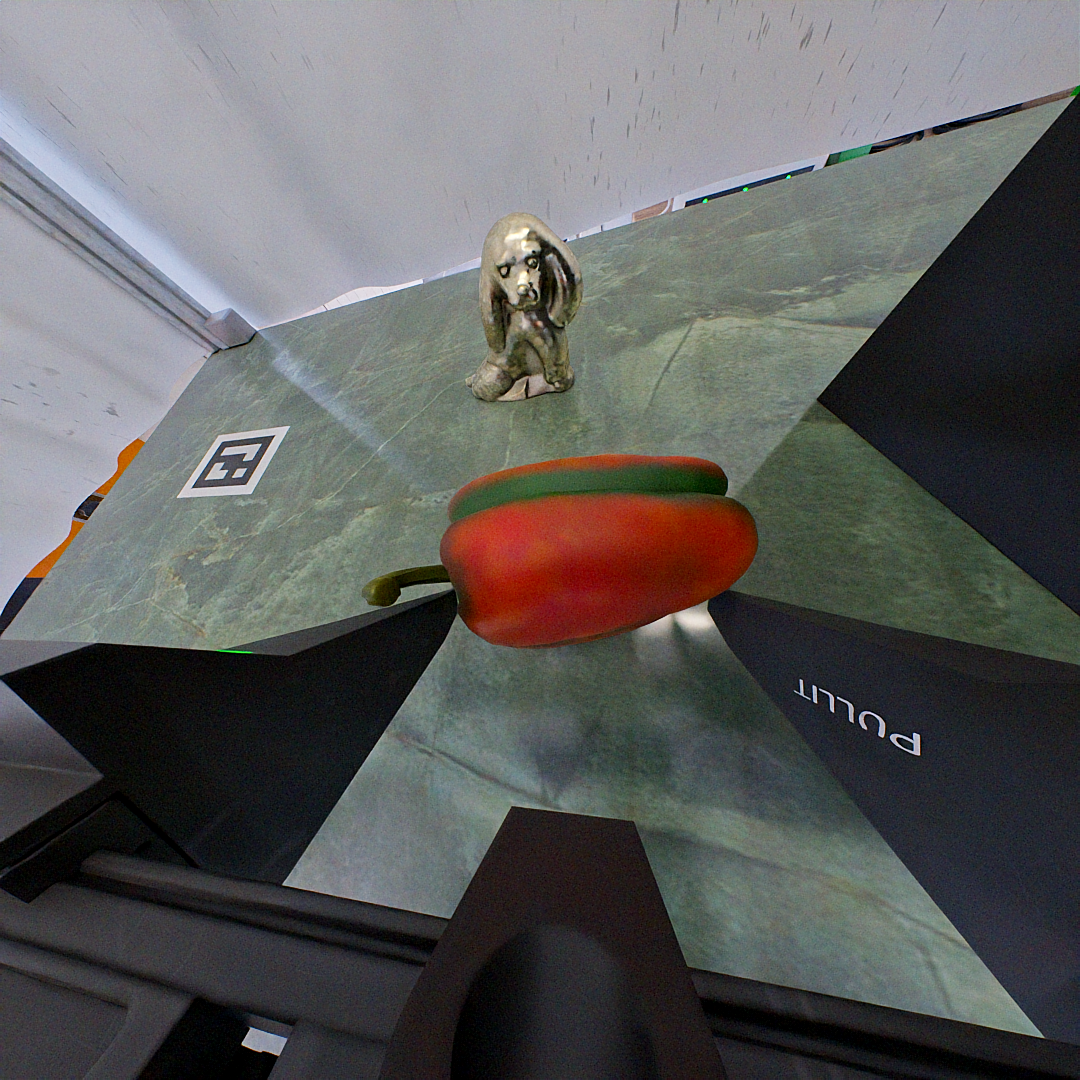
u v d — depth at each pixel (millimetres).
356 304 307
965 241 82
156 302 302
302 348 298
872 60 176
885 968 74
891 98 186
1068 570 88
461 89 192
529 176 221
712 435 145
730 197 219
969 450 98
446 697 127
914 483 115
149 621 194
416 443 198
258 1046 98
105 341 296
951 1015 70
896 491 116
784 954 79
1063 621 91
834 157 474
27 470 253
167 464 272
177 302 303
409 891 104
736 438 142
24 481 254
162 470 270
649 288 201
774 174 461
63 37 182
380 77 190
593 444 161
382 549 169
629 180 227
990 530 101
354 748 63
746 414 145
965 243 82
